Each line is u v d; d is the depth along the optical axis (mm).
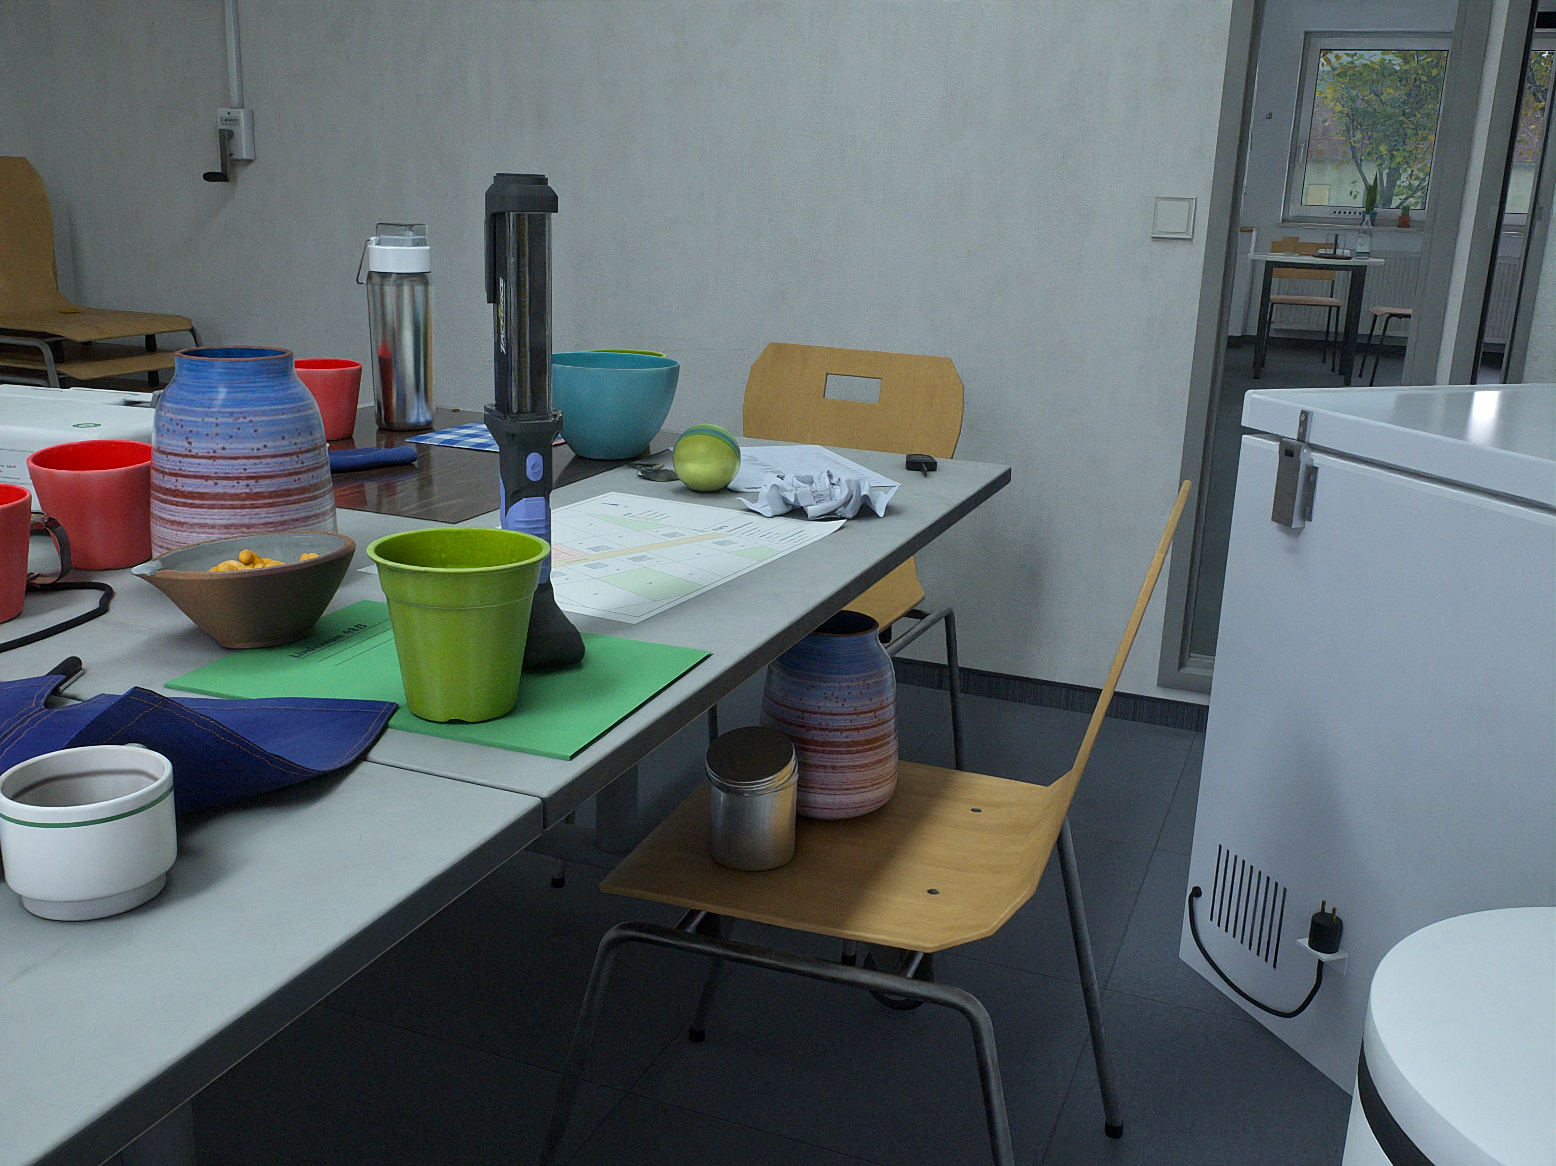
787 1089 1827
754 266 3221
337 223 3600
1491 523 1595
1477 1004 758
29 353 3488
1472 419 1789
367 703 980
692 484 1685
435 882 765
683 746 2907
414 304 1963
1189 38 2786
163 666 1058
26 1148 543
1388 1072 730
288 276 3692
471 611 927
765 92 3119
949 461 1949
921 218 3058
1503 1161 651
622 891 1368
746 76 3127
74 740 751
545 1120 1750
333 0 3457
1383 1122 734
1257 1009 2016
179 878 749
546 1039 1913
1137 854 2509
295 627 1093
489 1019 1953
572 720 974
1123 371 2978
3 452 1368
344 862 773
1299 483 1845
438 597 918
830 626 1563
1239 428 7107
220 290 3782
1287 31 10556
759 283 3226
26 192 3633
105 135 3802
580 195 3338
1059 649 3168
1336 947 1841
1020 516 3130
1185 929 2156
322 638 1122
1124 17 2820
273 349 1256
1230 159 2798
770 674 1513
